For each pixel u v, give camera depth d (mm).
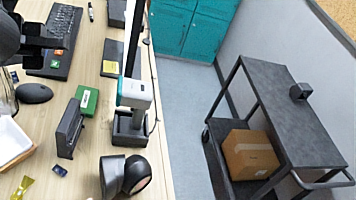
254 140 1744
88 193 617
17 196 553
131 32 602
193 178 1855
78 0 1126
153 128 817
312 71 1607
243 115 2323
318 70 1563
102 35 1032
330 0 1498
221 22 2480
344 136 1374
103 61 919
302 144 1251
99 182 645
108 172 572
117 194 643
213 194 1833
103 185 581
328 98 1484
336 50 1453
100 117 772
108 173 571
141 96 627
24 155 584
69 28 947
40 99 715
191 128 2171
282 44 1886
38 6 995
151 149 769
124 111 760
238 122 2118
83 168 652
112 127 766
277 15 1960
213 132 1927
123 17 1101
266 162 1650
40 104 723
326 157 1259
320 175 1503
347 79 1378
